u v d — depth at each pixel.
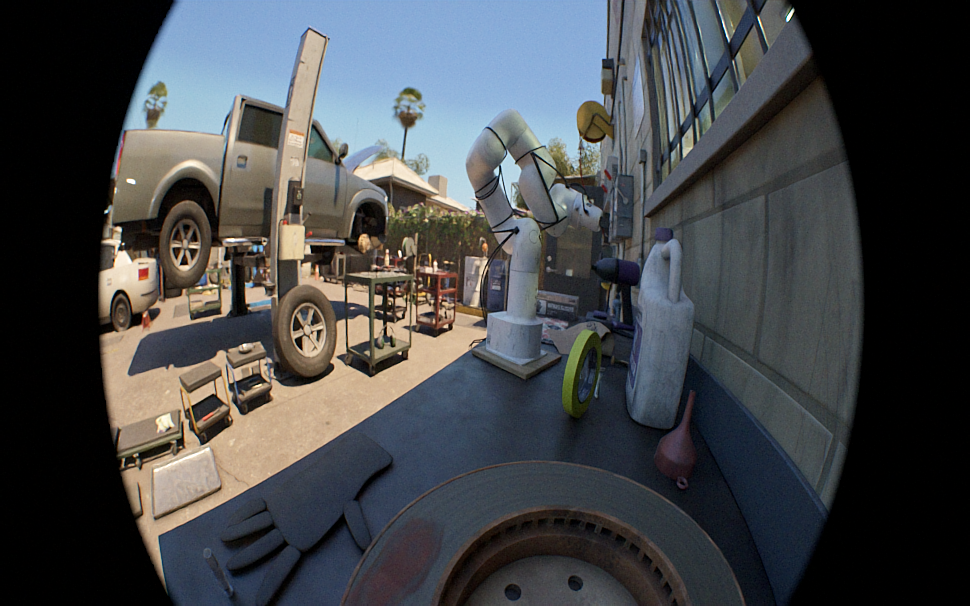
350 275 2.553
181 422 0.887
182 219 1.232
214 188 1.565
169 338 1.735
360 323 4.321
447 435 0.360
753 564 0.086
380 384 2.458
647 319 0.384
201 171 1.351
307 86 1.940
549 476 0.223
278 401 1.738
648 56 0.779
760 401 0.184
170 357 1.418
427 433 0.357
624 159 1.380
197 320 2.689
